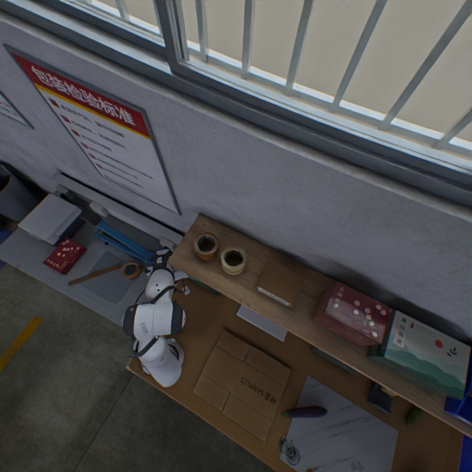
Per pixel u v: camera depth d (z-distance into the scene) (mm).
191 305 1721
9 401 2227
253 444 1465
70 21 820
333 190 755
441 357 986
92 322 2441
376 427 1504
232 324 1681
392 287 1043
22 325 2433
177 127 866
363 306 1003
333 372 1594
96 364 2318
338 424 1504
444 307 986
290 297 1126
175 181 1196
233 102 721
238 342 1632
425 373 966
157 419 2179
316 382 1572
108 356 2340
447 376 965
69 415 2190
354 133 646
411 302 1069
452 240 708
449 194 647
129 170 1326
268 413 1504
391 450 1471
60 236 1810
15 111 1401
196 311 1708
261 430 1477
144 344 1051
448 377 964
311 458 1449
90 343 2377
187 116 798
